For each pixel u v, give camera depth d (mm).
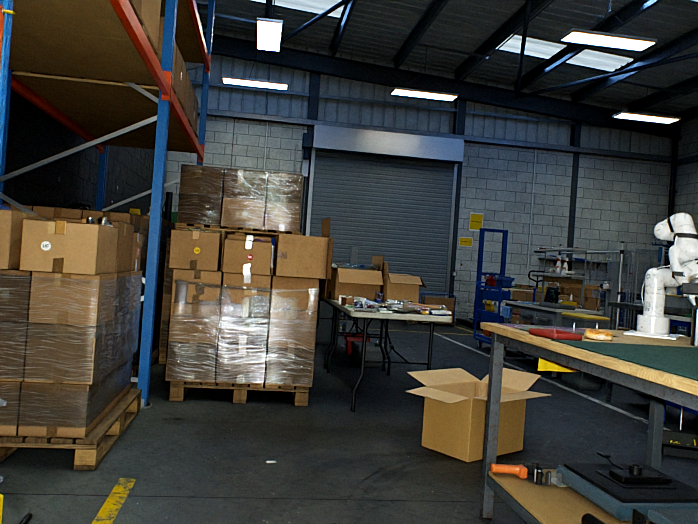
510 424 3821
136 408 4072
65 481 2859
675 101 13588
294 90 13429
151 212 4307
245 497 2820
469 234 13779
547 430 4472
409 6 10729
